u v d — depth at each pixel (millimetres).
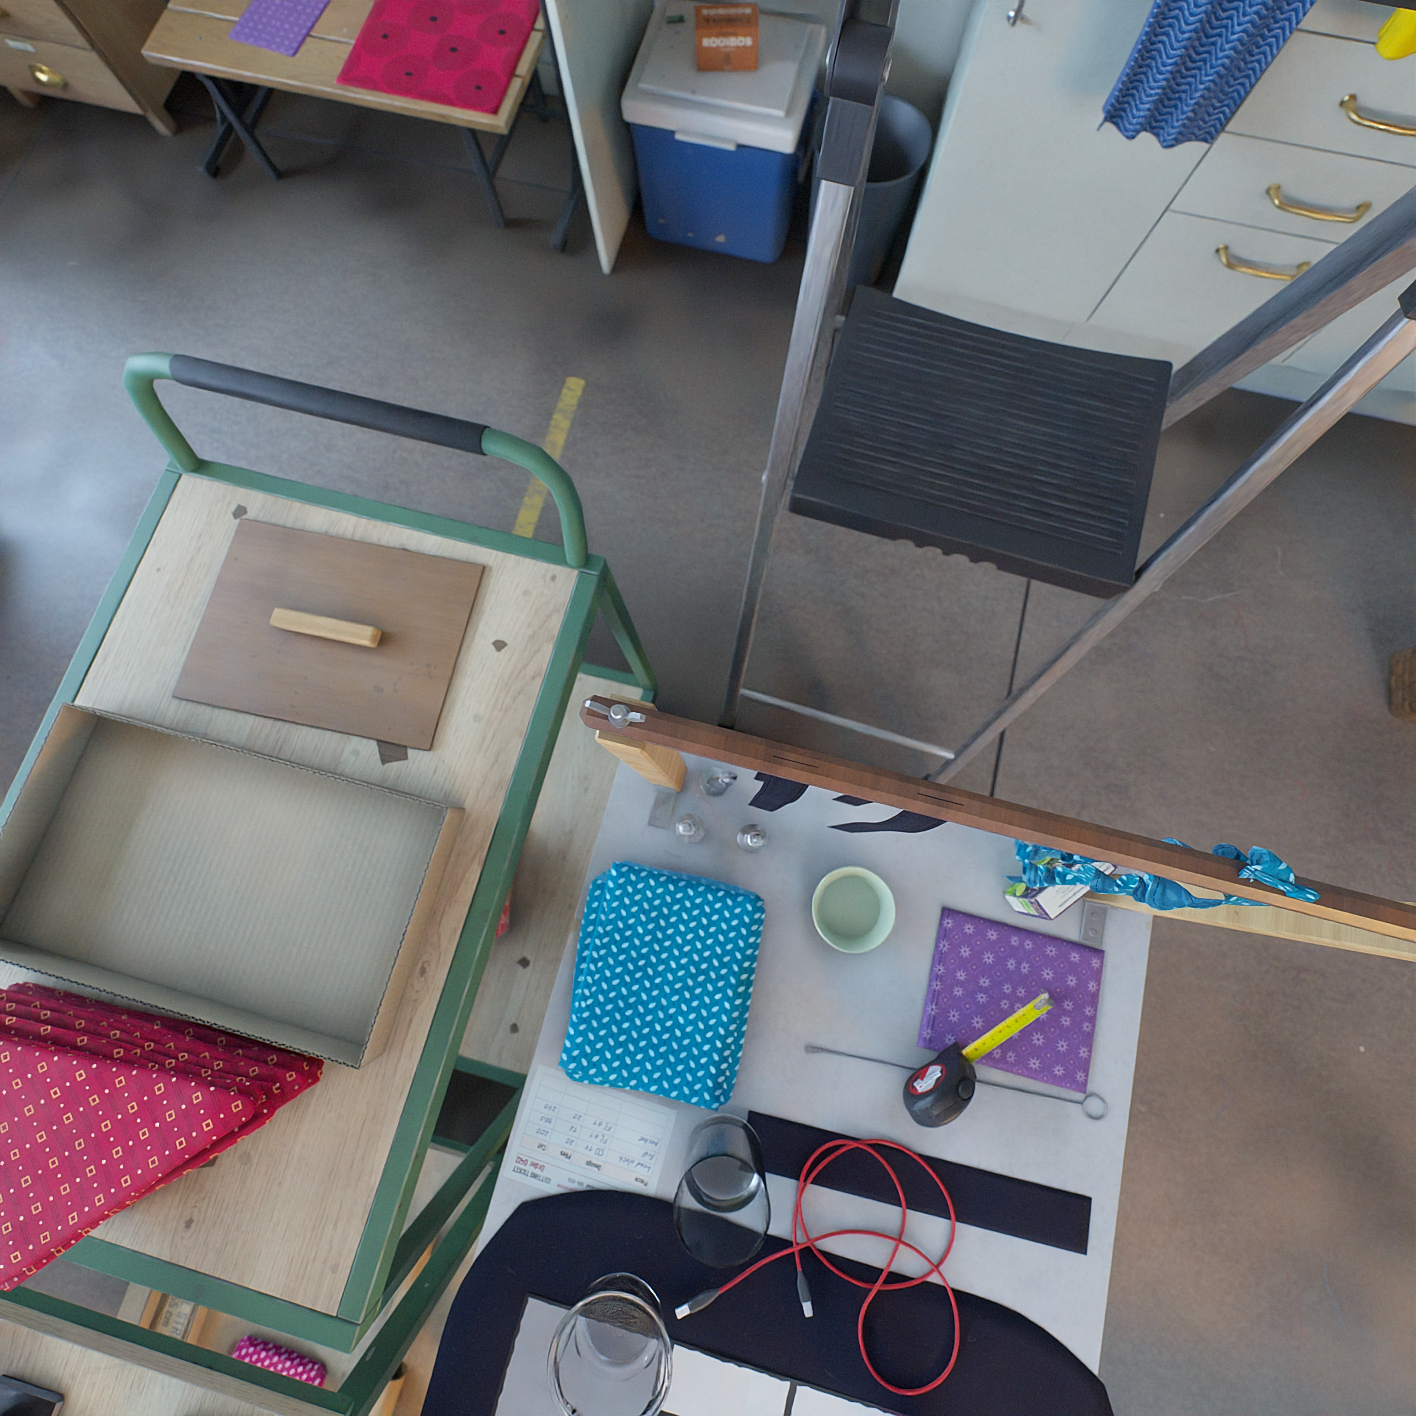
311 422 1671
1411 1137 1306
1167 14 919
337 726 706
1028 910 643
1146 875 412
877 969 671
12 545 1609
